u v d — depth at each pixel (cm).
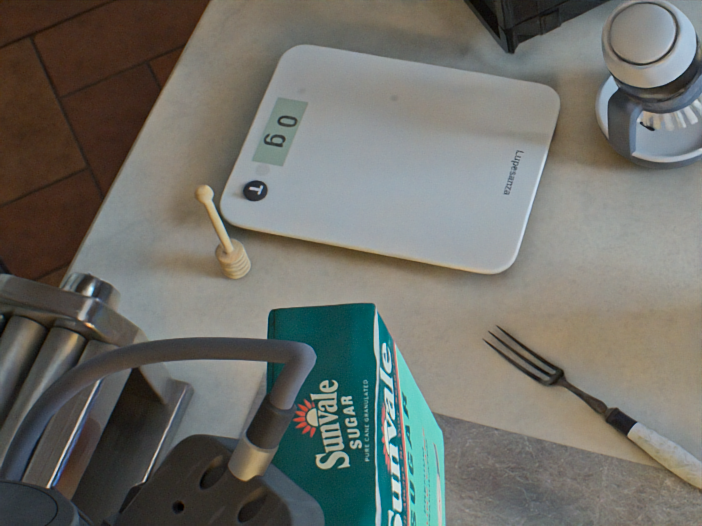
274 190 108.4
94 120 221.2
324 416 51.4
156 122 113.6
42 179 215.6
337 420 51.3
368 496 50.2
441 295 106.0
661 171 111.7
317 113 112.1
